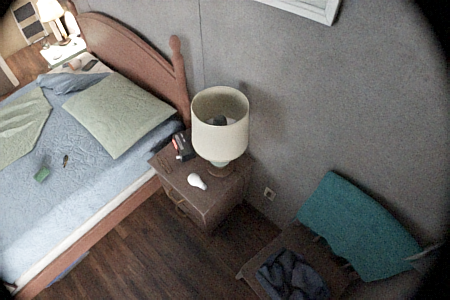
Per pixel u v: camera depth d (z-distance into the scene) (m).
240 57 0.812
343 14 0.481
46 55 1.924
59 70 1.724
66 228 1.076
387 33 0.437
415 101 0.477
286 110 0.817
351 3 0.452
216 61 0.921
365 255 0.805
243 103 0.857
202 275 1.379
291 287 0.925
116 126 1.150
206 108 0.942
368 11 0.437
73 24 2.031
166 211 1.636
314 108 0.721
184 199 1.146
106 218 1.278
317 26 0.546
